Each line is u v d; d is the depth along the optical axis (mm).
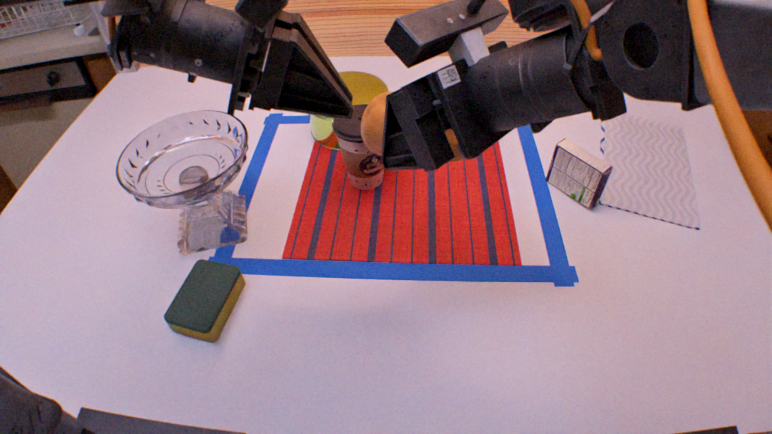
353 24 931
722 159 710
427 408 444
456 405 445
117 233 628
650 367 458
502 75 306
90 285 561
